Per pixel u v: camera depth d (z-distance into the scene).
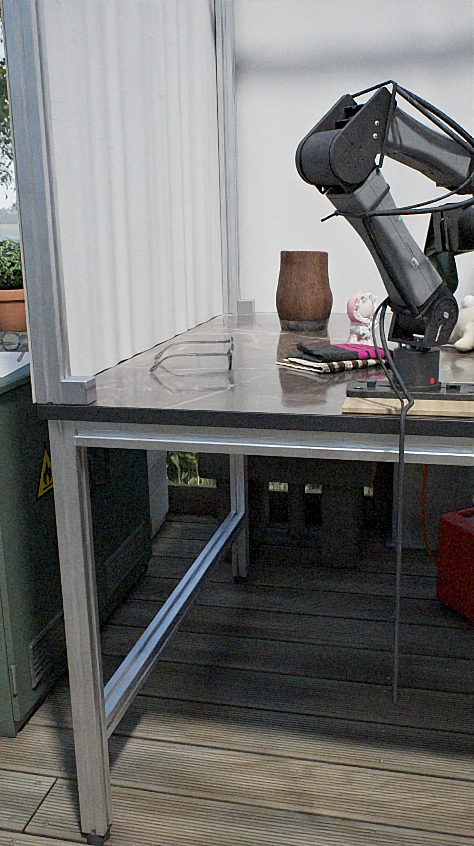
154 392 1.275
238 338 1.789
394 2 1.966
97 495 2.049
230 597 2.304
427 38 1.966
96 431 1.226
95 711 1.347
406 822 1.449
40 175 1.128
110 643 2.075
